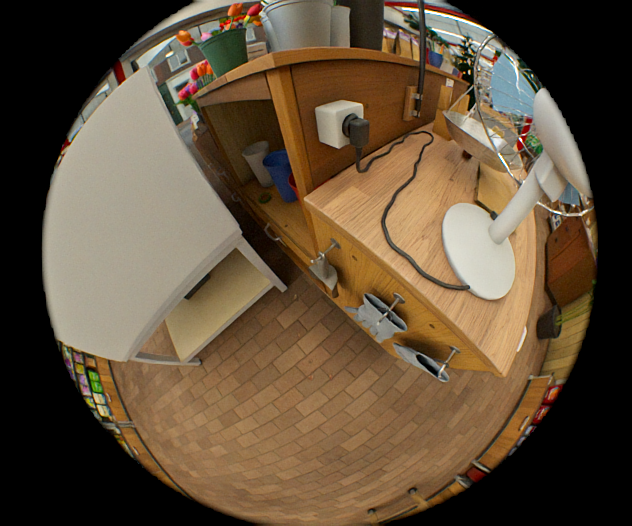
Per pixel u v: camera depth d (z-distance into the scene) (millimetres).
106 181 145
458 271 207
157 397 734
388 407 735
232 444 611
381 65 186
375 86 224
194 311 919
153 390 765
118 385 639
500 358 134
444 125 377
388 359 893
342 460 548
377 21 200
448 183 306
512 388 449
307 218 410
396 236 259
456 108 293
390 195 299
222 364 955
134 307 351
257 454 581
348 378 870
